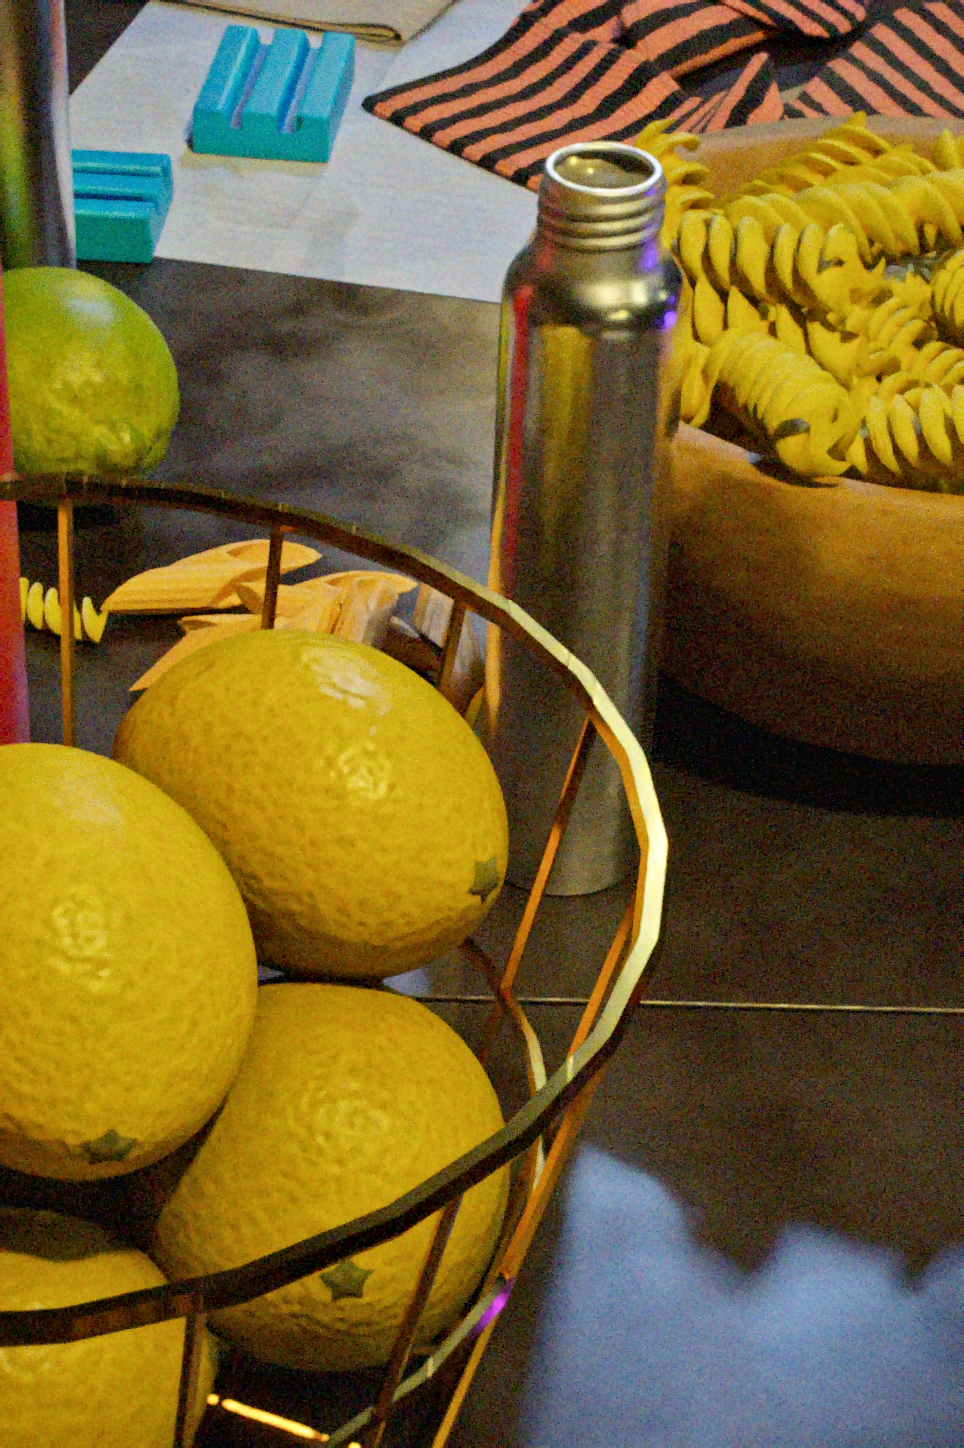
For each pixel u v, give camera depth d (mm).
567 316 541
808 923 615
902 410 584
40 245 757
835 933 613
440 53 966
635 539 571
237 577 702
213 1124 464
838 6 984
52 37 730
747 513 586
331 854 467
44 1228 465
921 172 688
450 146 904
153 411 710
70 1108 433
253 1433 502
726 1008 595
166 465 754
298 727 472
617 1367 516
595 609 577
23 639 629
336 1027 471
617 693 591
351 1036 470
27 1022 431
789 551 586
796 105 927
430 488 749
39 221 753
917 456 581
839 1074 579
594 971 601
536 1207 444
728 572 598
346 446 764
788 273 610
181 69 949
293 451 761
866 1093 575
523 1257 460
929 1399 513
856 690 609
